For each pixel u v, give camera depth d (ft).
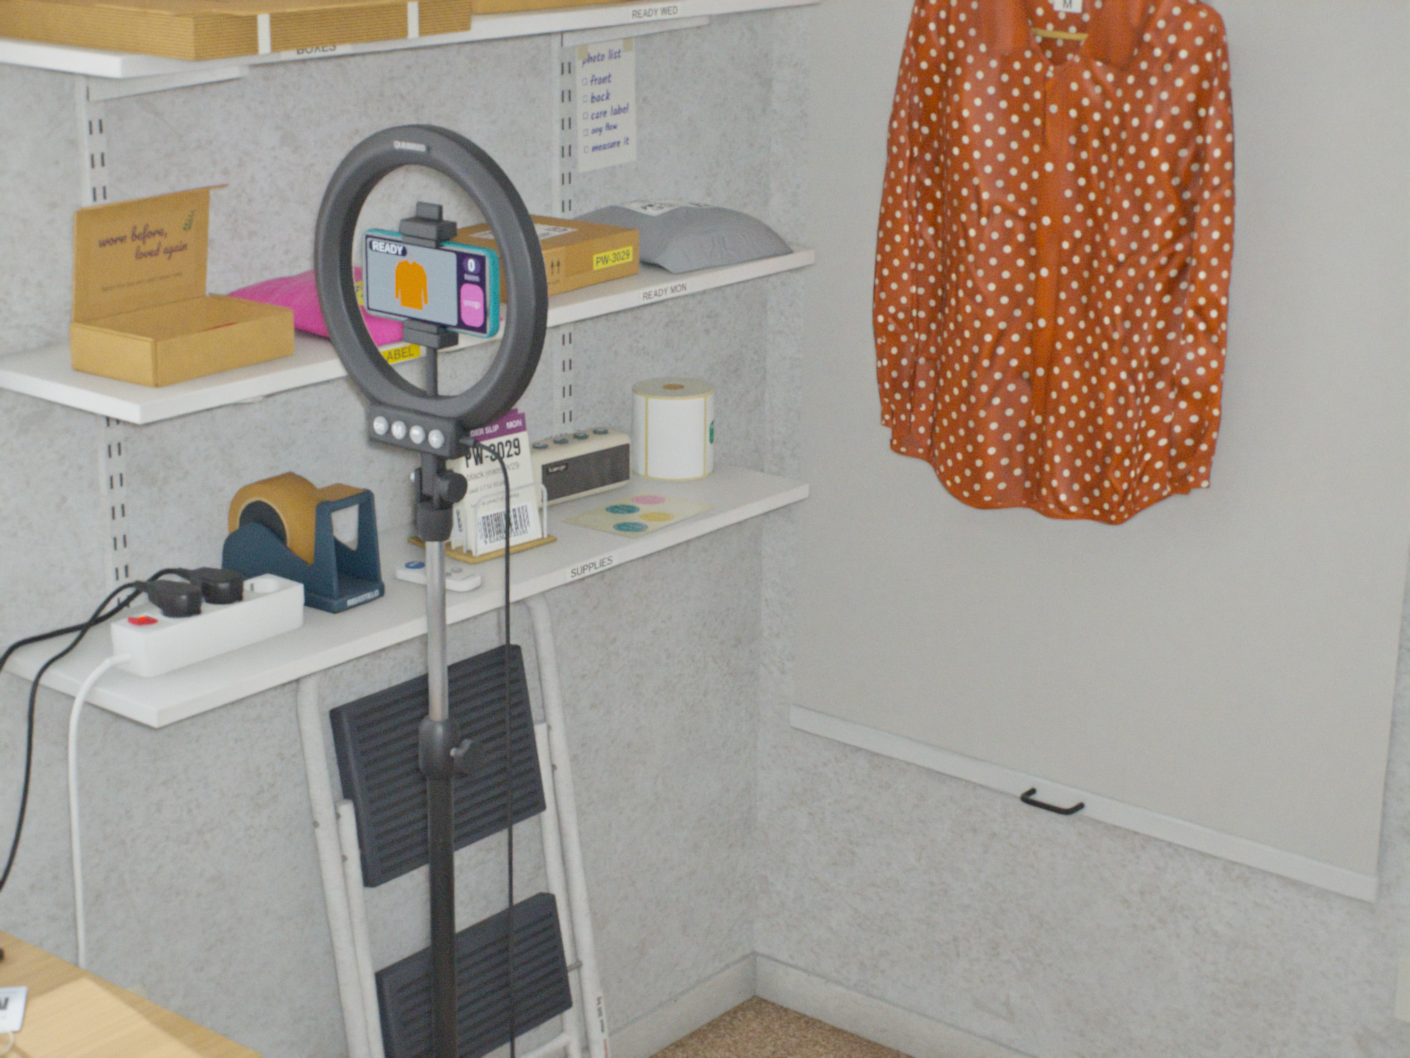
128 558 8.267
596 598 10.302
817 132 10.315
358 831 9.202
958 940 10.944
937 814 10.862
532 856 10.306
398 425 6.905
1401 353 8.913
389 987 9.320
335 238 6.980
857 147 10.205
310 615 8.250
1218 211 8.839
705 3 8.766
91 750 8.359
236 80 8.283
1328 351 9.090
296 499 8.370
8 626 7.991
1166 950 10.262
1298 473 9.275
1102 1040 10.570
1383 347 8.952
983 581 10.291
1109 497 9.368
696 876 11.253
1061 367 9.431
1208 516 9.556
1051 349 9.445
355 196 6.903
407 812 9.341
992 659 10.350
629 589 10.463
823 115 10.277
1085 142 9.156
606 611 10.371
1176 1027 10.316
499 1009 9.765
